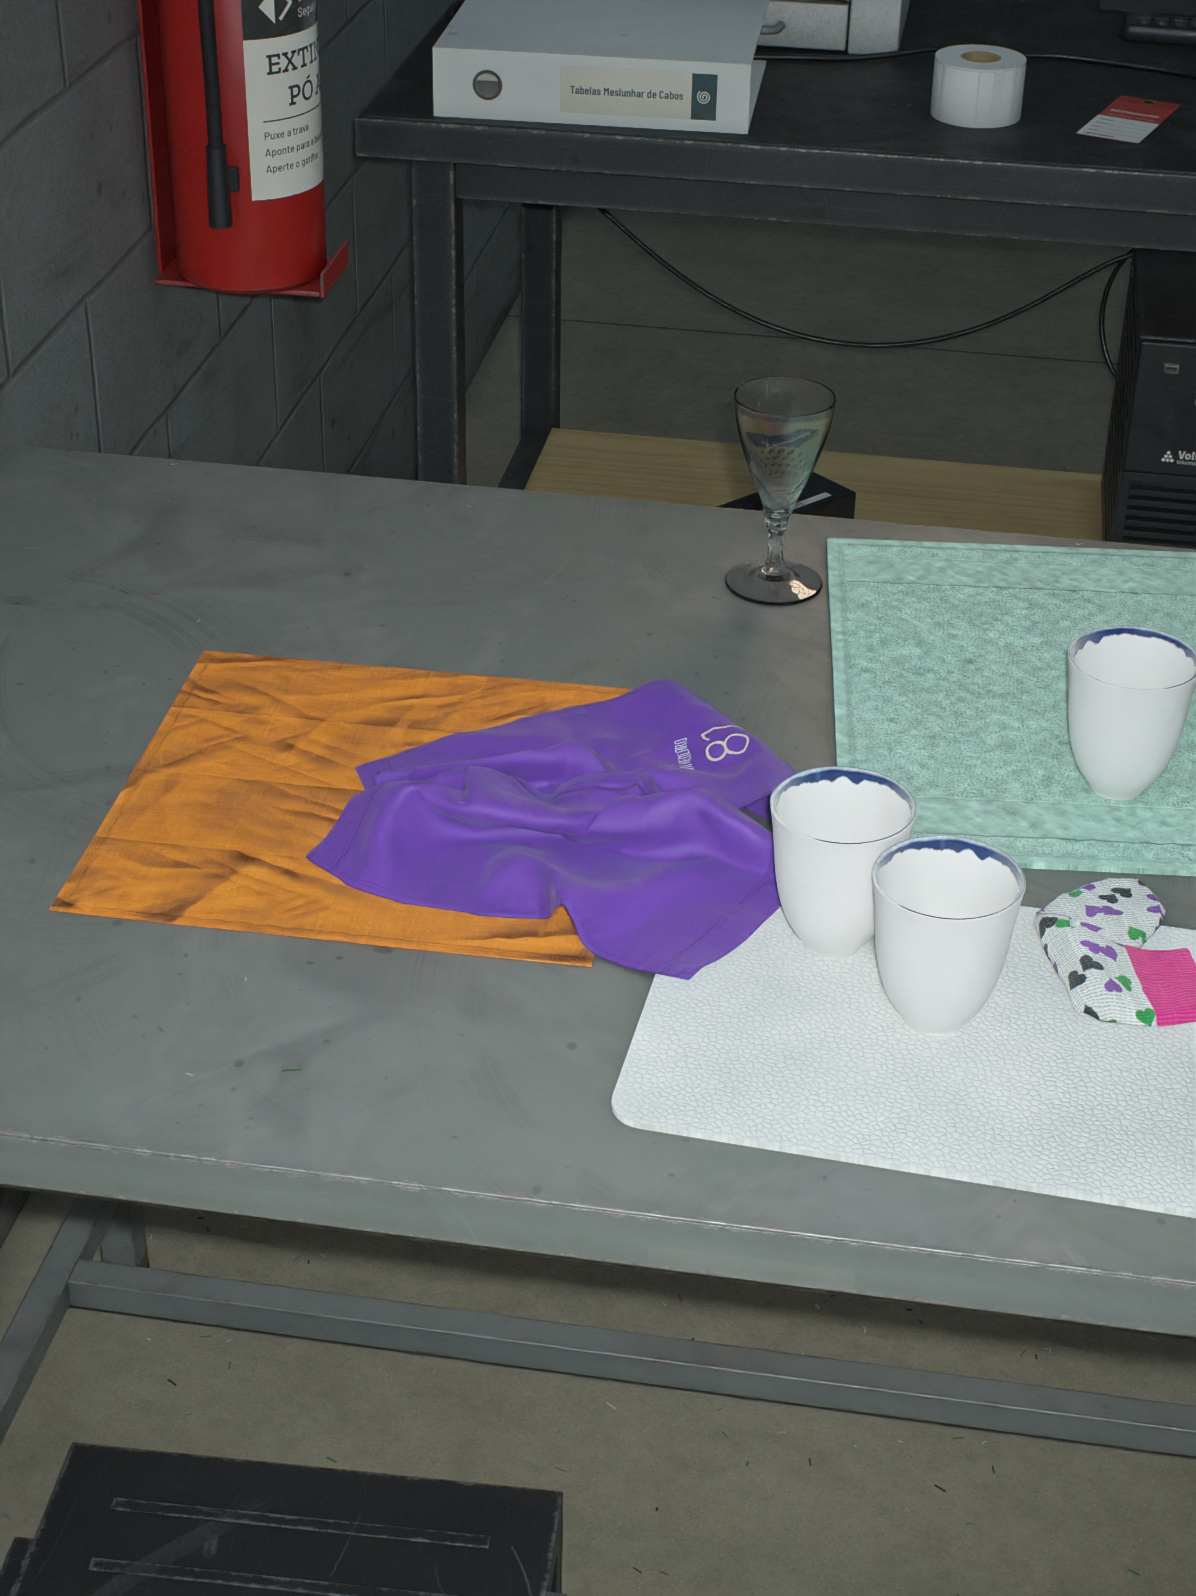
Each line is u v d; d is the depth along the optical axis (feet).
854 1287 3.985
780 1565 6.890
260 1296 7.054
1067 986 4.438
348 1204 4.072
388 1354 7.550
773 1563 6.895
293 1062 4.289
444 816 4.843
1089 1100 4.220
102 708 5.302
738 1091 4.224
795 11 9.624
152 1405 7.354
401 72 9.367
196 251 8.241
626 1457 7.216
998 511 11.157
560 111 8.840
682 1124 4.147
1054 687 5.426
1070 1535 6.998
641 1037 4.346
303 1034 4.356
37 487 6.225
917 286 15.375
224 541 5.987
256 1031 4.361
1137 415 9.840
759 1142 4.112
